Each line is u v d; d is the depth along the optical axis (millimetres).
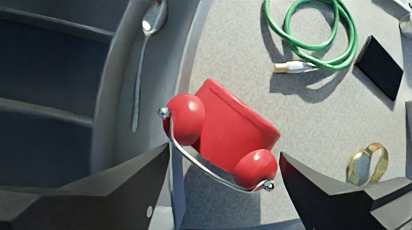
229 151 86
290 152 185
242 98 169
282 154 100
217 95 94
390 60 329
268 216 144
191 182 110
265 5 204
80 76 54
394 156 286
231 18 180
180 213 77
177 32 134
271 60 201
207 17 161
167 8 124
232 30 178
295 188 82
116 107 76
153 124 101
